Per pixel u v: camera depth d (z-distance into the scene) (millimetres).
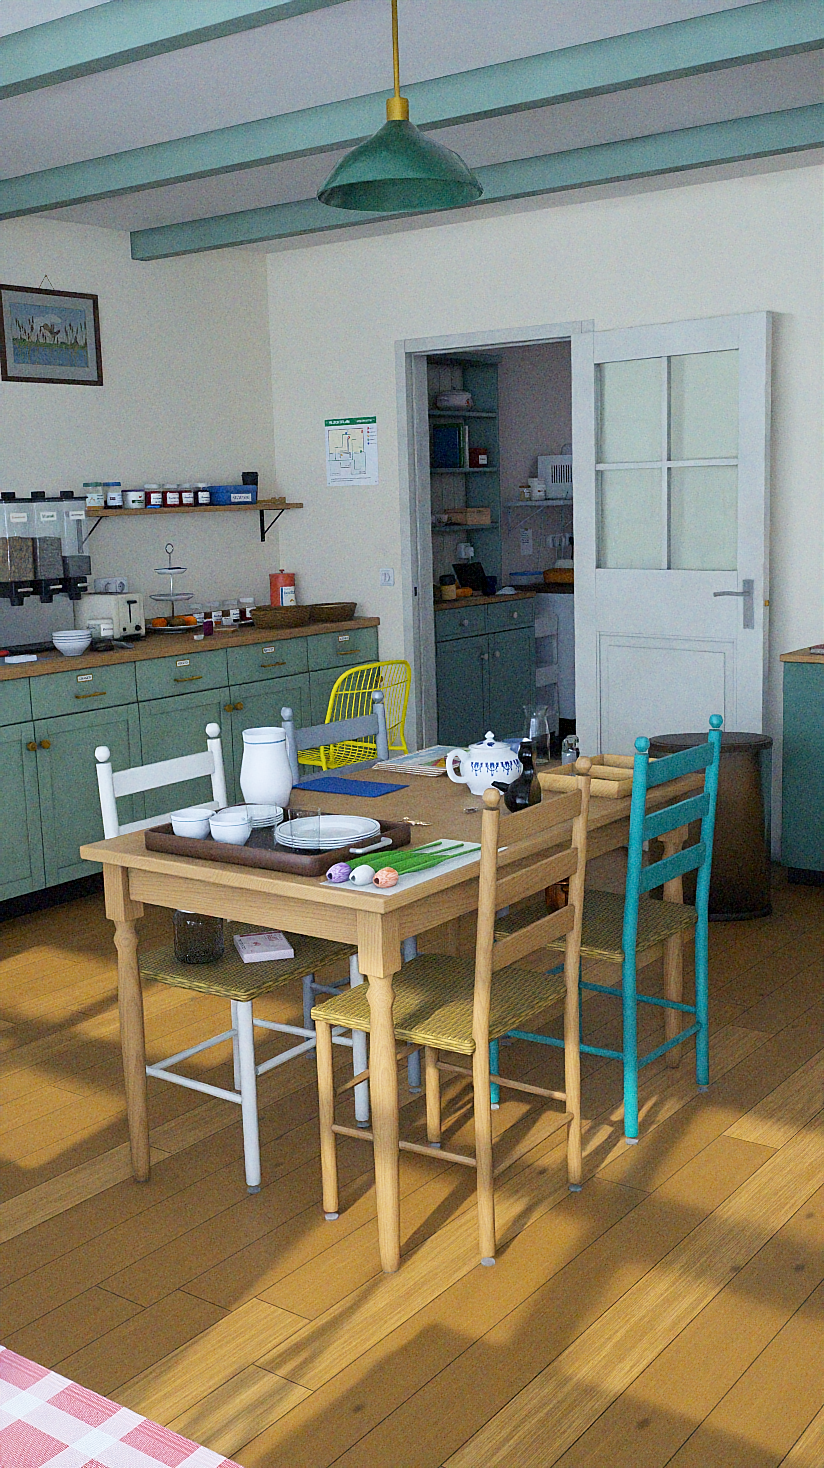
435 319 6255
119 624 5800
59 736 5248
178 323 6346
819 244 5240
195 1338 2585
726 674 5521
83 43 3333
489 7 3390
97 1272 2816
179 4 3148
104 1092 3672
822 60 3902
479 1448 2265
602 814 3208
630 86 3687
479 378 7977
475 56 3770
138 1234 2957
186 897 2961
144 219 5827
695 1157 3220
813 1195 3032
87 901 5429
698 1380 2420
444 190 3227
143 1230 2972
